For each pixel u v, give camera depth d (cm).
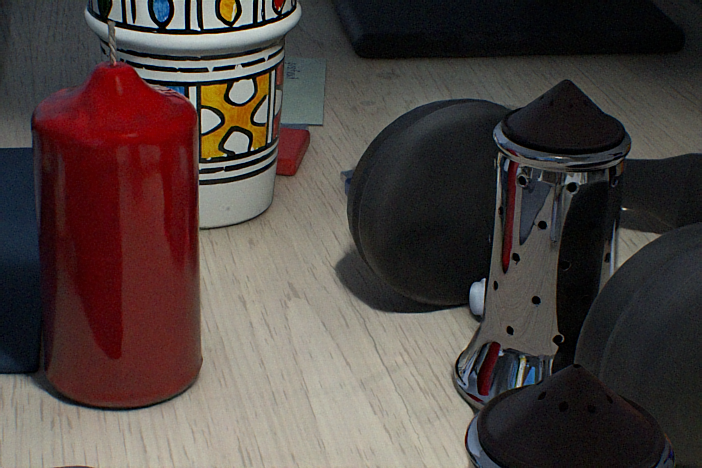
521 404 31.1
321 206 64.4
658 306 43.1
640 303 43.3
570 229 46.9
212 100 59.1
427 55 82.5
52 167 46.2
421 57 83.0
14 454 46.7
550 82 79.8
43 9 89.3
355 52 82.4
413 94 77.5
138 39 57.7
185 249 48.1
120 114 46.0
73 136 45.5
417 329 54.7
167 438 47.7
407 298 56.9
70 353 48.6
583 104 46.8
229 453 47.0
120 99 46.3
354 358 52.6
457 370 51.0
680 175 60.6
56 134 45.8
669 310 42.9
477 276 55.7
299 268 58.9
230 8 57.5
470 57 83.2
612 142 46.4
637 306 43.3
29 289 56.0
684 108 76.7
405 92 77.7
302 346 53.3
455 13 85.5
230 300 56.3
